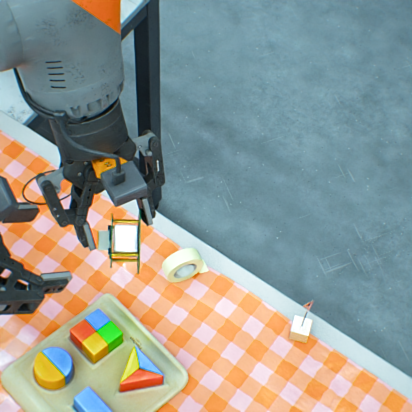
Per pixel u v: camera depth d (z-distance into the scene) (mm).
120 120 1104
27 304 1069
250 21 2803
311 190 2543
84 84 1037
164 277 1514
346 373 1449
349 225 2498
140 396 1408
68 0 974
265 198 2527
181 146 2594
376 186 2555
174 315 1484
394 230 2495
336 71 2728
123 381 1391
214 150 2591
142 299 1495
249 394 1429
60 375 1388
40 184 1121
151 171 1188
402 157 2601
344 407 1423
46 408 1387
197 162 2572
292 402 1425
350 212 2516
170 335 1469
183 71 2711
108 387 1412
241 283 1514
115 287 1503
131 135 2605
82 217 1154
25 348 1451
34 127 1764
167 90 2678
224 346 1463
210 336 1470
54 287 1091
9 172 1594
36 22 974
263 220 2496
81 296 1494
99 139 1089
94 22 1004
